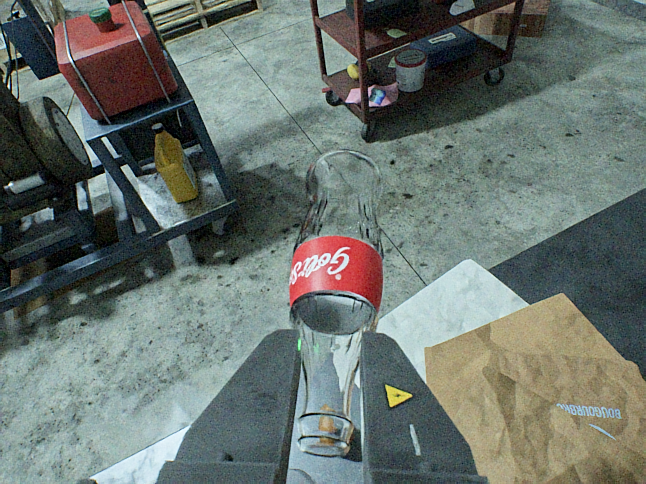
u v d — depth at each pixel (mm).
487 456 491
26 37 1713
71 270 1719
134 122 1420
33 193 1572
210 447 139
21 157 1552
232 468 125
